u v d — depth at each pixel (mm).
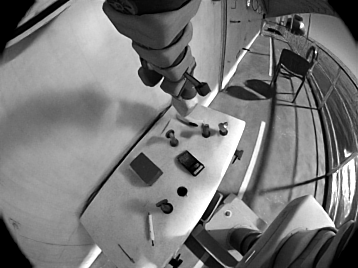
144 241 385
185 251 746
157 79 316
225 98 1700
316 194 744
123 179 555
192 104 459
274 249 166
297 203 232
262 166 1079
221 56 1320
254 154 1165
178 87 282
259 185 980
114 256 334
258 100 1621
